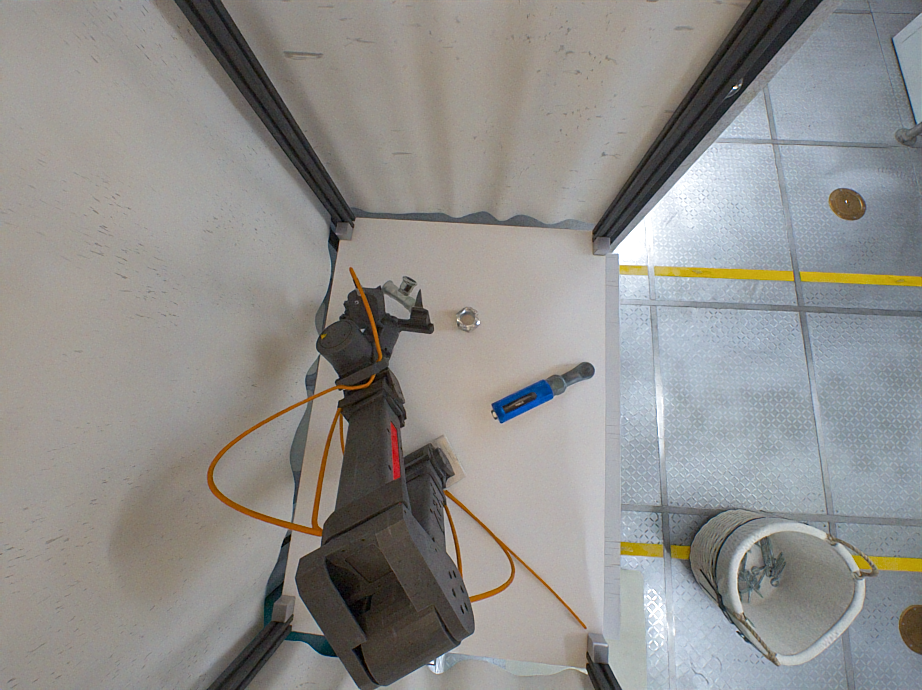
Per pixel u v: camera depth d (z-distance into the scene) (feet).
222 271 1.396
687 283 4.846
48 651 0.829
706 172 5.181
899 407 4.386
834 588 3.504
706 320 4.729
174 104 1.105
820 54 5.528
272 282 1.727
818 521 4.161
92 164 0.884
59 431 0.835
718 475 4.327
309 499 2.009
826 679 3.833
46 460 0.828
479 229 2.307
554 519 1.930
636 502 4.308
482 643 1.822
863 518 4.143
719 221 5.012
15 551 0.796
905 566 4.016
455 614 0.714
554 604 1.845
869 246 4.837
